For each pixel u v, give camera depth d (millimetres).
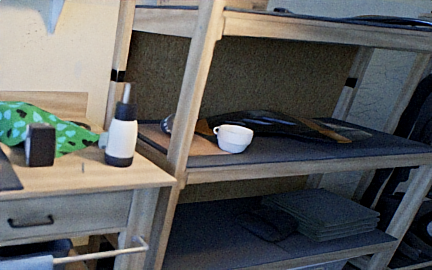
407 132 2138
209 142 1499
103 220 1086
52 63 1522
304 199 1982
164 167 1359
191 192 2065
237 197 2201
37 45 1473
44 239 1046
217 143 1505
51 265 996
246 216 1891
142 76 1668
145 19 1408
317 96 2064
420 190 1803
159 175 1094
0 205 955
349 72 2066
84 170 1084
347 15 1903
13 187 920
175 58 1683
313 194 2060
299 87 1994
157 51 1640
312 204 1933
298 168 1431
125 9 1466
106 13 1507
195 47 1108
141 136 1512
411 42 1340
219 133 1395
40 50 1484
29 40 1455
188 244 1696
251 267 1602
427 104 1897
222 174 1315
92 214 1063
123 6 1479
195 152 1367
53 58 1515
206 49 1082
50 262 993
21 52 1464
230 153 1393
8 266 959
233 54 1773
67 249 1375
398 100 2205
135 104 1069
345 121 2236
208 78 1785
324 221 1770
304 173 1455
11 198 923
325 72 2008
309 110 2090
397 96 2291
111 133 1102
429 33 1349
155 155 1407
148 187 1048
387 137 1825
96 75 1605
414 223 2856
